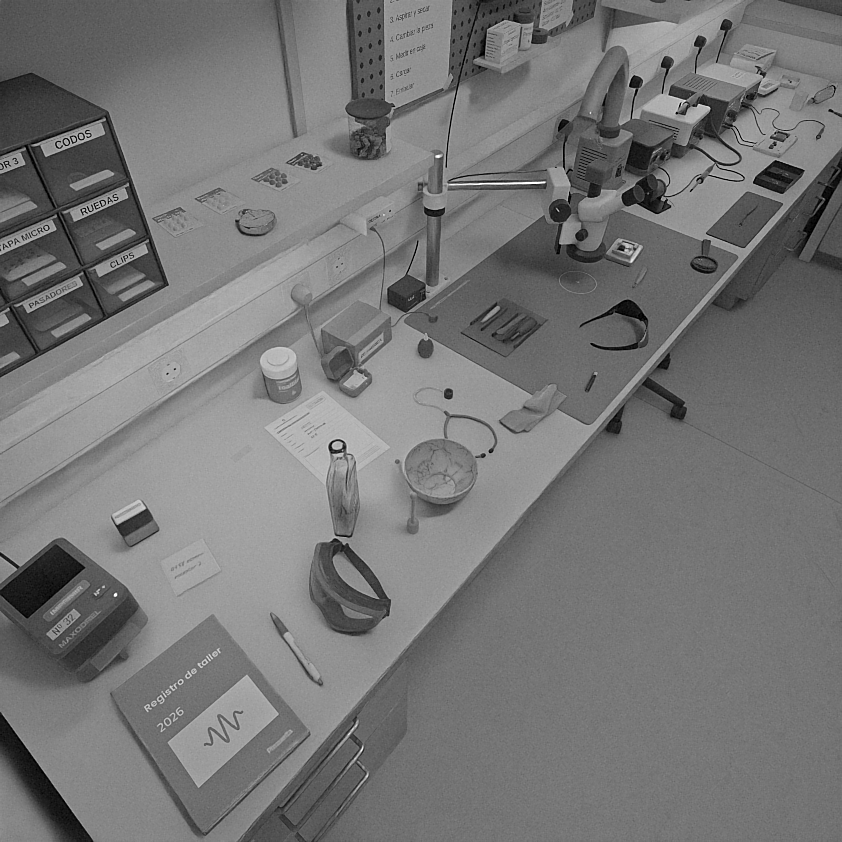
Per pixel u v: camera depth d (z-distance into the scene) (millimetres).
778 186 1870
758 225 1757
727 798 1510
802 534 1991
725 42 2628
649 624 1792
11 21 737
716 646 1752
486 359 1391
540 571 1897
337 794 1265
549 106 1739
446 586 1038
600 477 2129
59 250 747
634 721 1621
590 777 1536
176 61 908
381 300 1527
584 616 1806
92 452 1139
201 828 798
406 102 1292
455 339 1434
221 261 878
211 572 1046
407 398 1315
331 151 1093
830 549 1957
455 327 1461
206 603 1014
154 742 862
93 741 879
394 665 960
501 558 1925
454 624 1786
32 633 871
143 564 1058
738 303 2753
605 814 1485
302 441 1235
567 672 1701
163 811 825
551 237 1710
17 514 1081
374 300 1527
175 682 915
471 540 1095
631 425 2283
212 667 930
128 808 826
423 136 1418
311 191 1004
